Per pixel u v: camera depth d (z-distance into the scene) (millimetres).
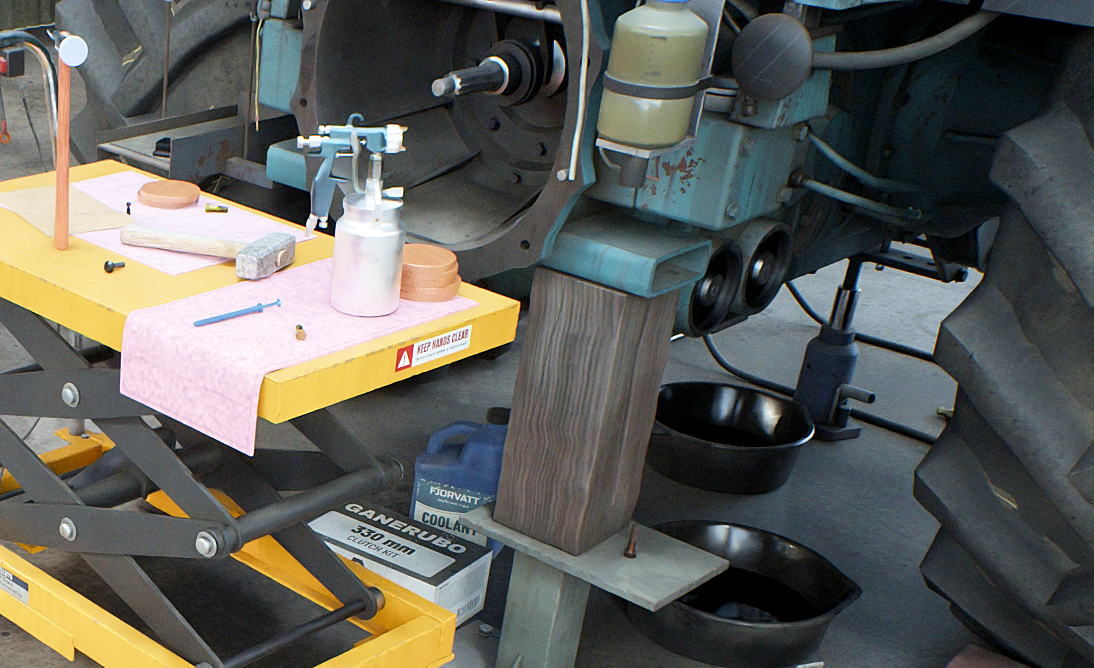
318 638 3068
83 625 2640
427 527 3185
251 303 2337
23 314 2634
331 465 2689
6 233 2597
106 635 2598
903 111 2948
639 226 2515
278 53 2800
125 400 2456
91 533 2630
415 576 3015
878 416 3990
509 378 4190
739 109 2237
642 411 2618
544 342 2572
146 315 2278
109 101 3520
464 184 2751
